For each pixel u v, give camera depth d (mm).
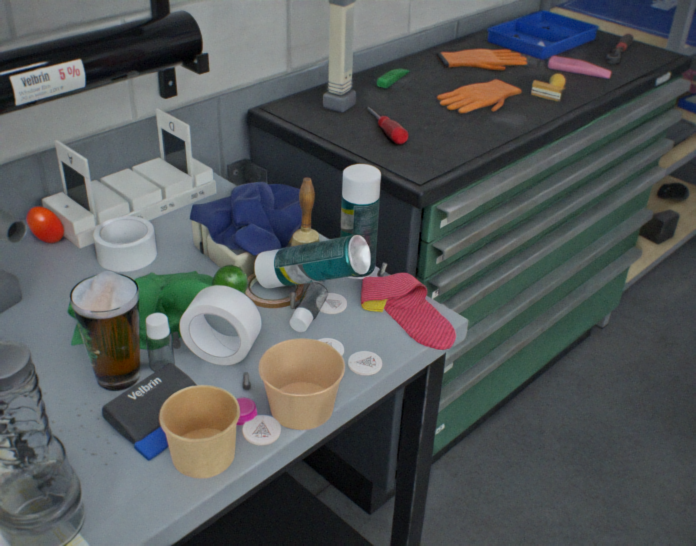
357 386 1162
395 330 1270
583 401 2467
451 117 1749
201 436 1063
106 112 1532
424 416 1381
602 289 2399
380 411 1848
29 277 1347
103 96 1513
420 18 2080
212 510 1008
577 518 2105
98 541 932
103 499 981
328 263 1240
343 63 1692
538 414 2413
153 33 1404
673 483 2215
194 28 1455
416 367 1239
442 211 1555
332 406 1097
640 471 2246
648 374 2580
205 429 1073
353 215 1310
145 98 1582
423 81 1912
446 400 1865
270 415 1108
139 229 1420
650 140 2169
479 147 1634
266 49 1751
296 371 1146
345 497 2132
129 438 1049
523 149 1682
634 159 2114
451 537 2041
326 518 1804
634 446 2322
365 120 1719
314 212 1734
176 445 984
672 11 2514
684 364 2628
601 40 2207
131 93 1554
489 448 2294
